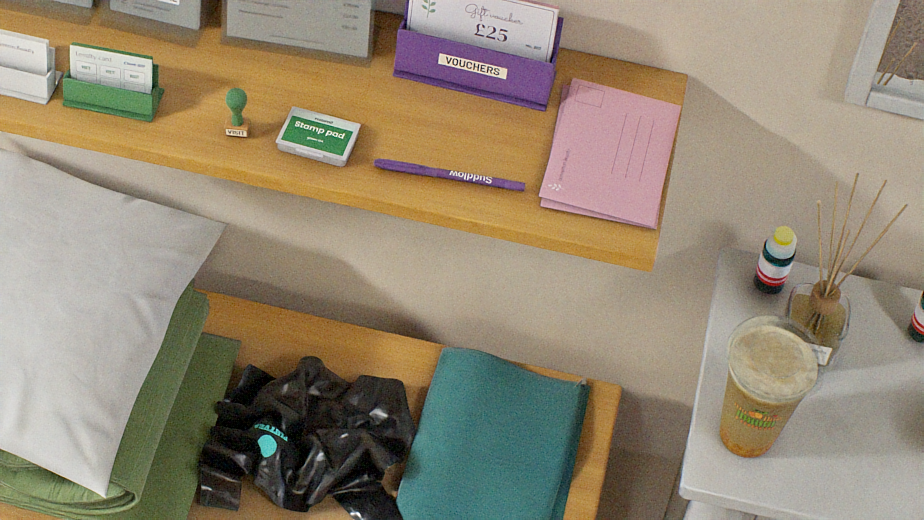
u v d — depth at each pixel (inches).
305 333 86.01
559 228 64.42
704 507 70.20
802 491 67.46
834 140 69.32
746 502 67.36
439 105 68.33
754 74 67.99
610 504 95.38
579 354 85.68
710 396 70.37
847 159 69.89
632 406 87.70
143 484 77.04
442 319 86.84
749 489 67.63
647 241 63.92
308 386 82.94
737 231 75.34
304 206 83.22
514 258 81.48
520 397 82.63
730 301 73.25
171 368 78.77
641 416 88.13
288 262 87.03
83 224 77.88
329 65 69.81
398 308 87.24
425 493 78.69
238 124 67.06
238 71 69.76
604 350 84.82
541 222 64.62
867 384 70.40
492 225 64.67
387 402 81.83
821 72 66.75
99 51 67.53
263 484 79.44
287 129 67.07
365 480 79.40
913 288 74.54
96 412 73.63
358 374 84.44
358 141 67.31
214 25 71.39
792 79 67.53
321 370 83.02
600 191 65.00
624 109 67.49
